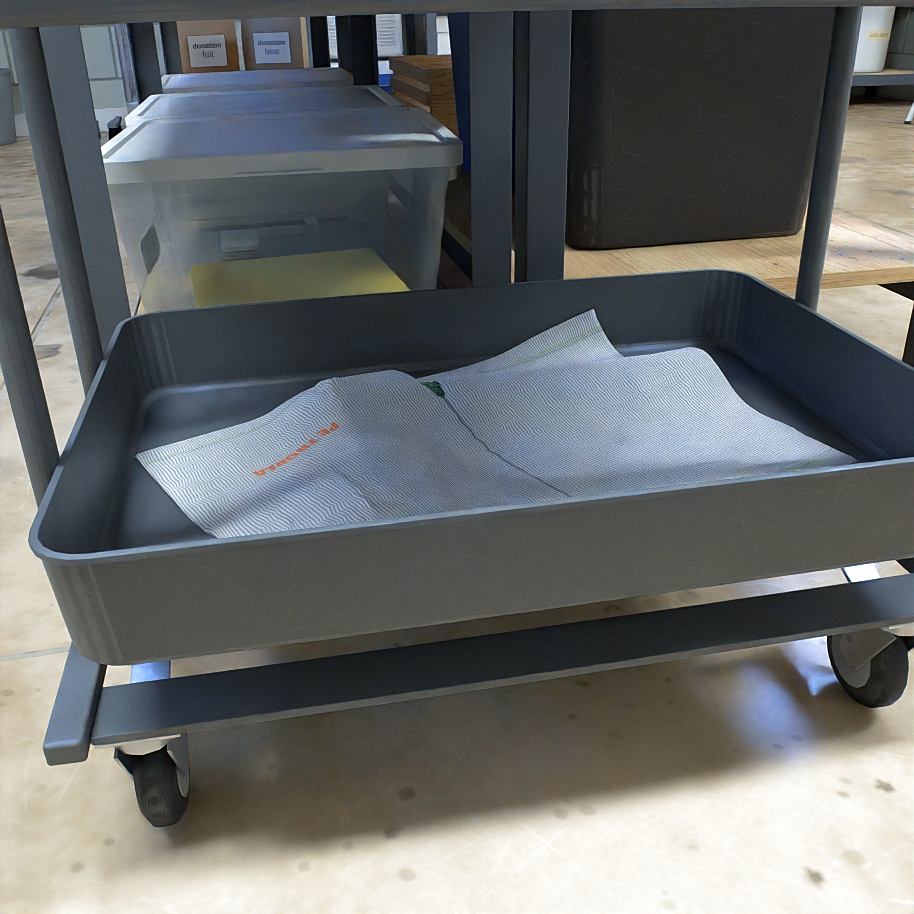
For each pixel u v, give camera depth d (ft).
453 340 2.684
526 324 2.708
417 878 1.782
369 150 2.739
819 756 2.042
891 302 4.972
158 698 1.751
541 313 2.704
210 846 1.857
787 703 2.198
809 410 2.379
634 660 1.831
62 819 1.923
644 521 1.583
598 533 1.577
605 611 2.543
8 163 10.080
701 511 1.597
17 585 2.708
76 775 2.034
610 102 3.206
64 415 3.823
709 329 2.823
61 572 1.426
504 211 2.731
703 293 2.778
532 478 2.055
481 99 2.573
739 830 1.867
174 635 1.509
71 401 3.955
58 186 1.959
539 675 1.799
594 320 2.733
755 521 1.634
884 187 7.856
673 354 2.407
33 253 6.341
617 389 2.330
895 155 9.372
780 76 3.298
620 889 1.749
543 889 1.754
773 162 3.462
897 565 2.711
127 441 2.244
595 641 1.882
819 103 3.385
